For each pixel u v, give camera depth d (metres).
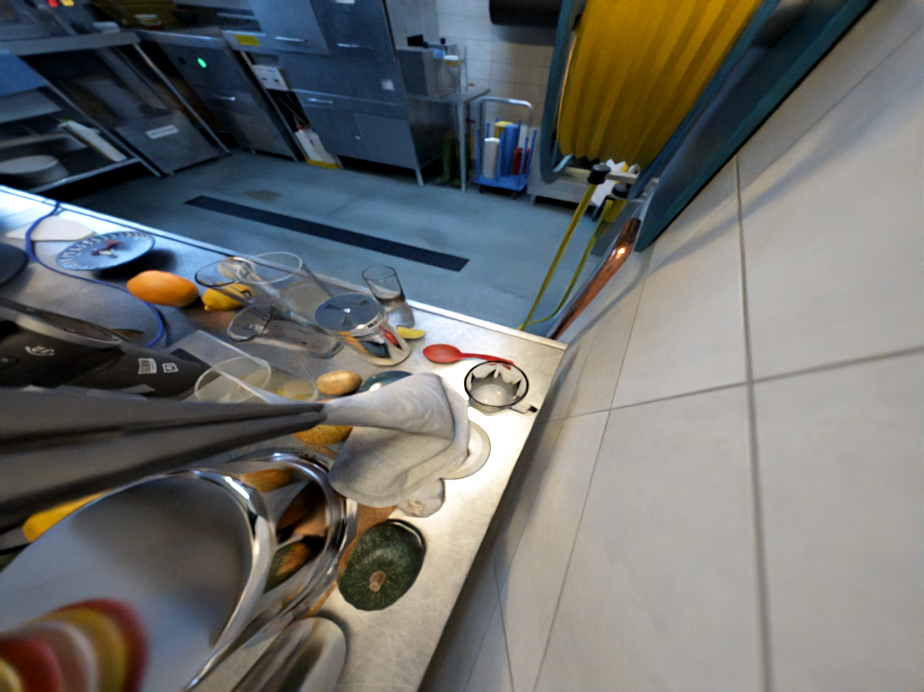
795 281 0.092
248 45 1.704
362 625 0.214
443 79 1.674
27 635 0.142
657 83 0.190
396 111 1.754
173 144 2.193
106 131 1.882
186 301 0.387
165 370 0.279
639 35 0.172
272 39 1.603
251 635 0.161
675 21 0.163
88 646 0.140
